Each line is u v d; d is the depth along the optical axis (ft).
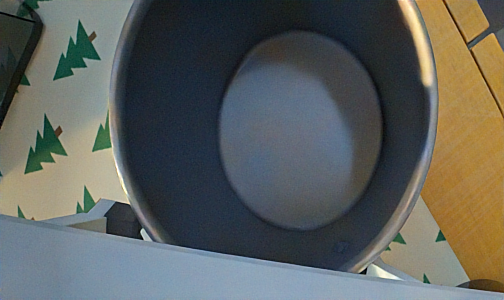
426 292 0.345
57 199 0.656
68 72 0.635
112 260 0.231
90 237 0.243
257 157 0.717
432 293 0.347
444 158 0.781
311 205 0.743
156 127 0.439
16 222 0.222
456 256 0.807
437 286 0.370
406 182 0.432
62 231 0.236
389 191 0.514
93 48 0.640
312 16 0.632
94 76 0.646
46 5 0.610
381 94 0.707
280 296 0.266
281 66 0.706
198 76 0.554
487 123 0.789
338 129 0.737
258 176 0.721
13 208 0.638
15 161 0.630
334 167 0.743
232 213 0.624
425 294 0.341
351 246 0.472
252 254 0.510
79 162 0.657
